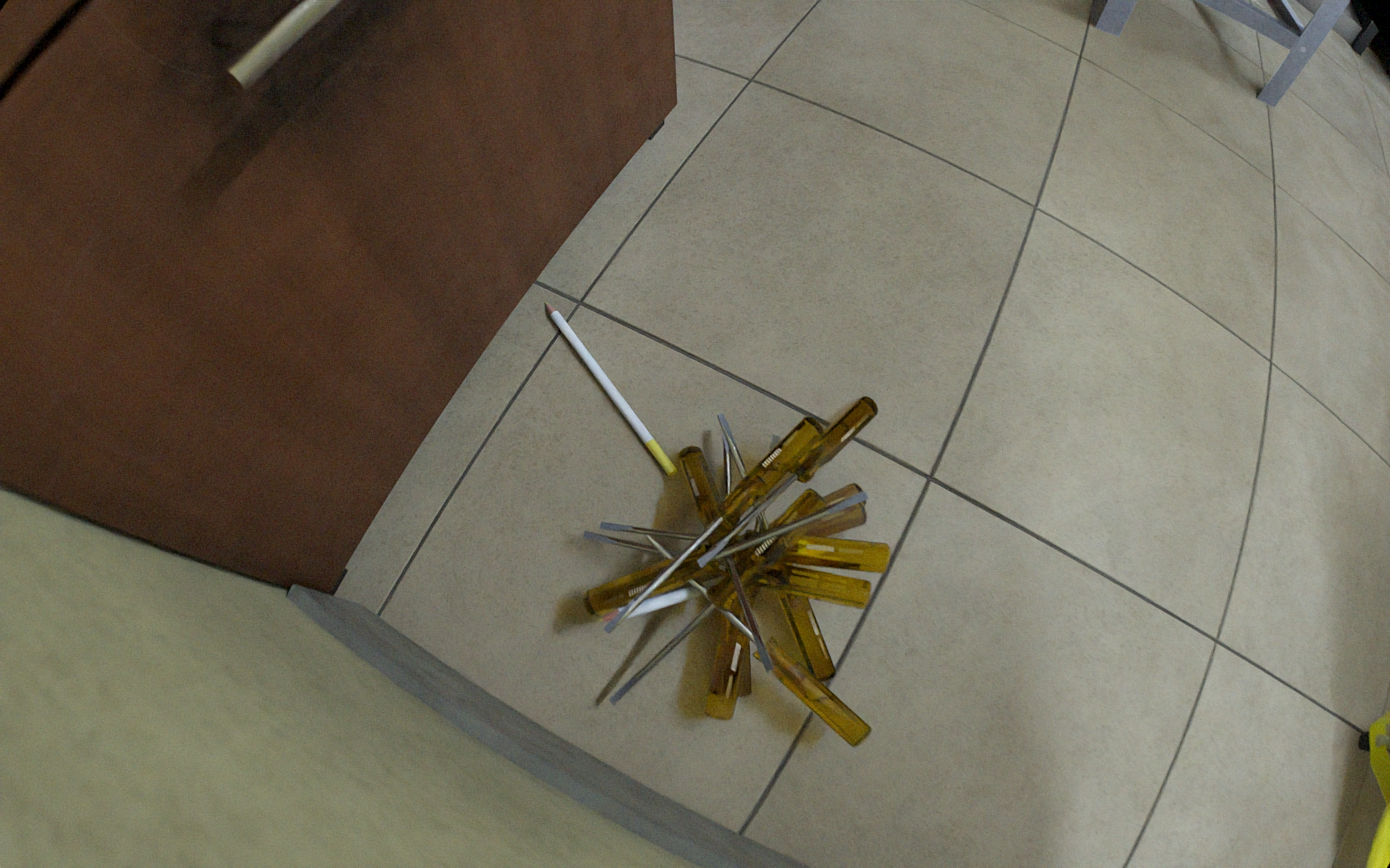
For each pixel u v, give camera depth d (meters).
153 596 0.228
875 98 0.630
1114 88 0.647
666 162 0.605
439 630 0.485
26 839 0.067
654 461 0.520
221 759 0.156
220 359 0.272
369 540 0.507
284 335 0.307
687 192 0.594
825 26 0.667
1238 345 0.541
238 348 0.280
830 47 0.655
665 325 0.554
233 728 0.181
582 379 0.542
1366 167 0.638
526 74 0.371
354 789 0.202
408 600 0.492
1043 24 0.681
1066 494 0.503
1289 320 0.550
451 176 0.365
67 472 0.207
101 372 0.208
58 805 0.083
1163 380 0.531
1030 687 0.460
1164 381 0.531
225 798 0.139
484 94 0.349
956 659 0.469
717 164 0.603
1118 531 0.492
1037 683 0.460
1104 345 0.542
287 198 0.264
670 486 0.514
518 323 0.558
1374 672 0.431
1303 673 0.441
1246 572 0.475
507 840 0.241
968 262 0.568
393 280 0.368
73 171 0.156
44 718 0.103
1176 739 0.437
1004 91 0.637
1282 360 0.536
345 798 0.190
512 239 0.462
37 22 0.110
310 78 0.236
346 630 0.387
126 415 0.230
